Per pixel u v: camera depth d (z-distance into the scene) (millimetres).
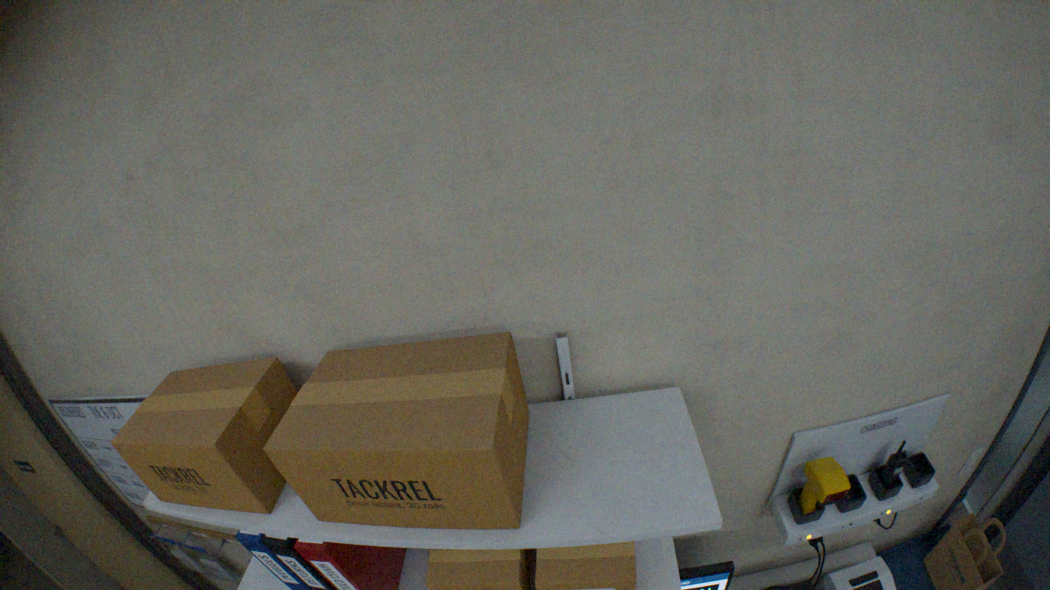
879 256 500
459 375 526
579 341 640
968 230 437
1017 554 828
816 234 502
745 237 522
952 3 261
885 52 346
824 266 525
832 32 356
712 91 431
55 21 384
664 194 508
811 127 428
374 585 695
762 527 887
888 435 678
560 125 478
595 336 632
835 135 426
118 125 504
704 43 402
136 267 653
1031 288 444
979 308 502
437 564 696
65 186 568
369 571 692
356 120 495
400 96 476
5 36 373
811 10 348
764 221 506
